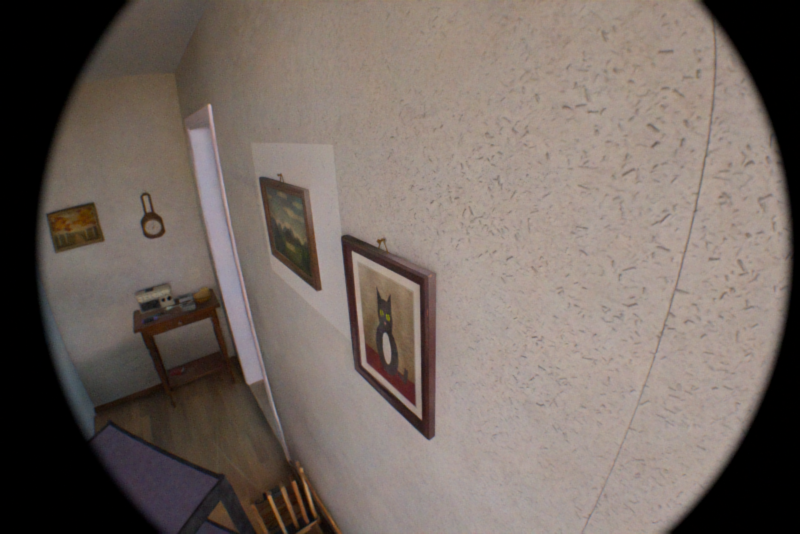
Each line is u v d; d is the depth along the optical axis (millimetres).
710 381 202
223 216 2201
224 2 846
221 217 2194
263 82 717
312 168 608
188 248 2447
